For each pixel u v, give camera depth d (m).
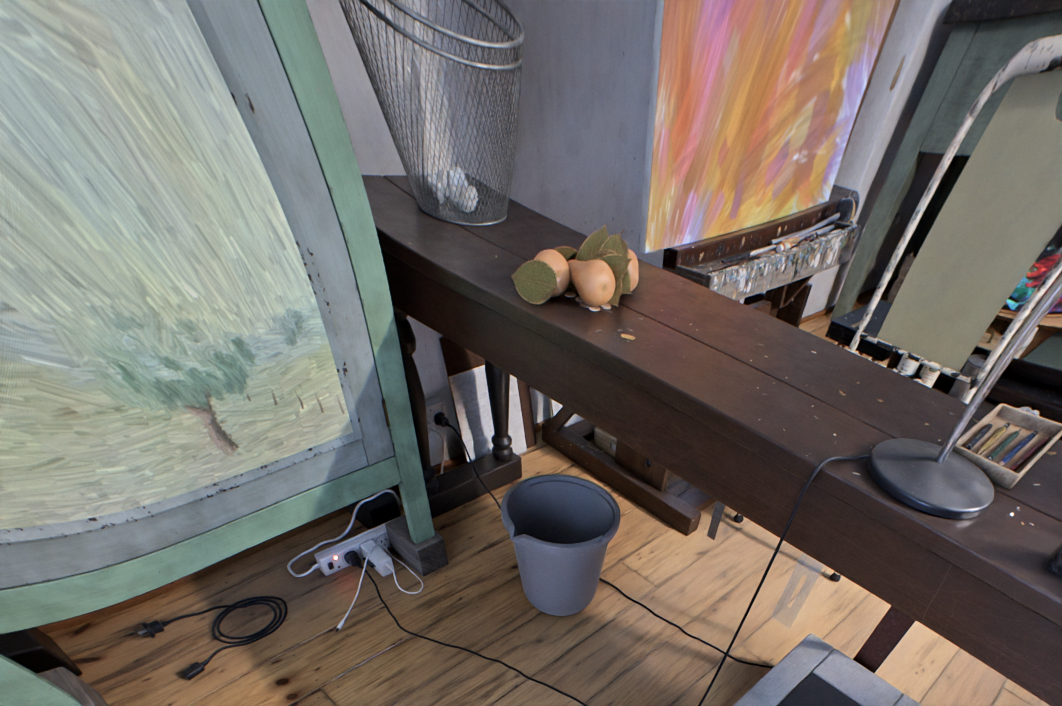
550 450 1.985
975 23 2.428
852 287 2.888
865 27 1.425
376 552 1.509
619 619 1.536
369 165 1.246
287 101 0.863
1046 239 1.357
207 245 0.866
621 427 0.960
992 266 1.409
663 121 1.108
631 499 1.859
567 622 1.509
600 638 1.487
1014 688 1.534
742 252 1.430
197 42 0.820
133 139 0.811
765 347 0.944
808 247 1.452
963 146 2.491
